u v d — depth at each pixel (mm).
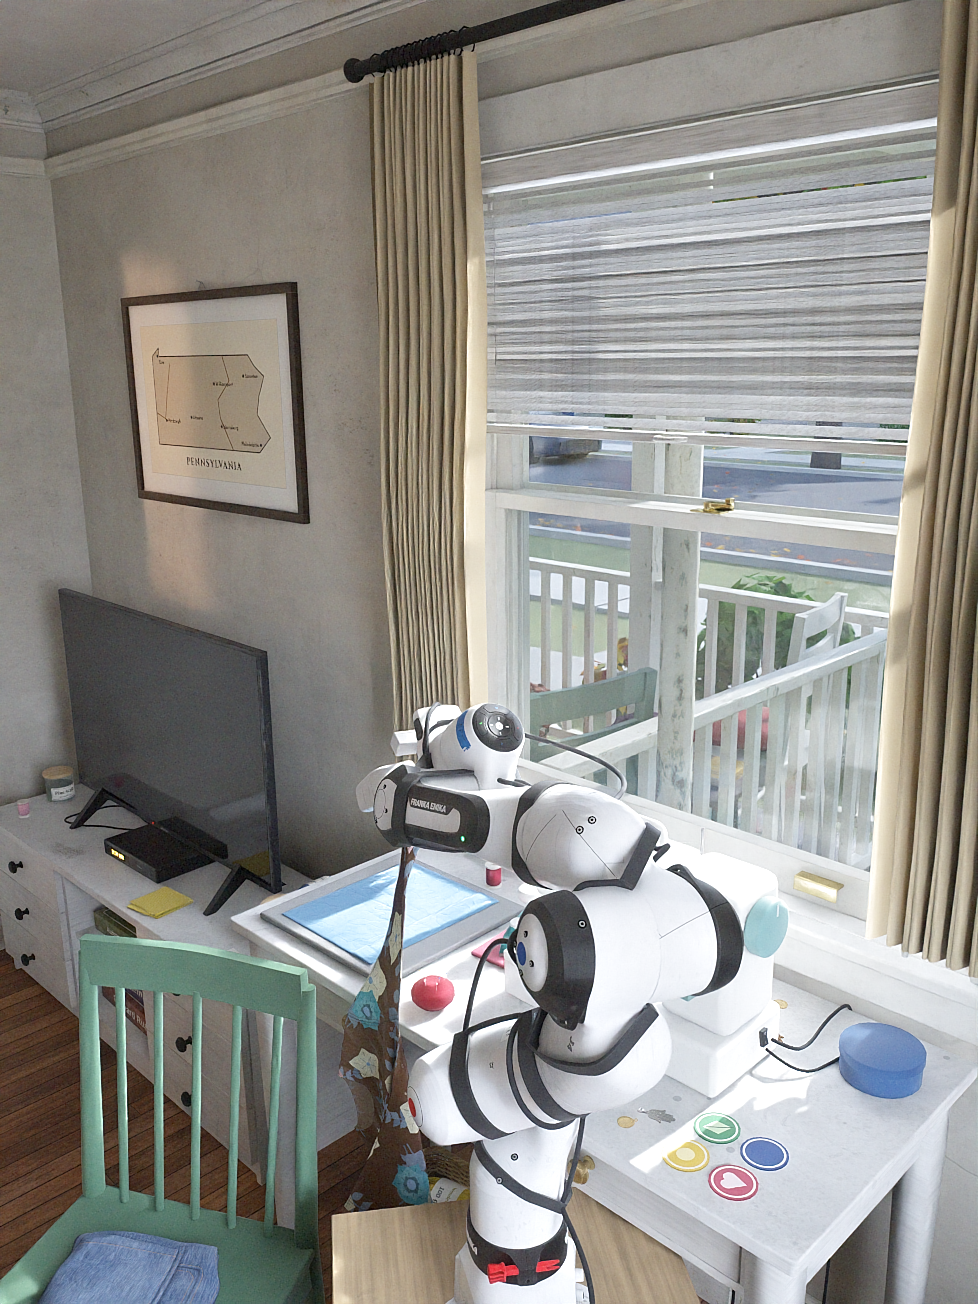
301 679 2676
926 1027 1666
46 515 3254
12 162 2995
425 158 1949
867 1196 1339
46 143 3072
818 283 1536
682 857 1560
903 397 1481
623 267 1769
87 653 2937
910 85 1432
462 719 1382
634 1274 1401
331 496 2456
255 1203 2341
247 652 2369
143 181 2757
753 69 1554
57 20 2328
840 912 1789
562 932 965
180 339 2758
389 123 1994
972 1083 1630
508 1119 1164
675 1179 1352
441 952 1856
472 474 2016
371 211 2191
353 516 2414
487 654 2269
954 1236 1699
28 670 3296
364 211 2205
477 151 1879
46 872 2884
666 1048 1027
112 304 2980
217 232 2574
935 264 1373
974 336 1353
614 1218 1493
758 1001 1526
